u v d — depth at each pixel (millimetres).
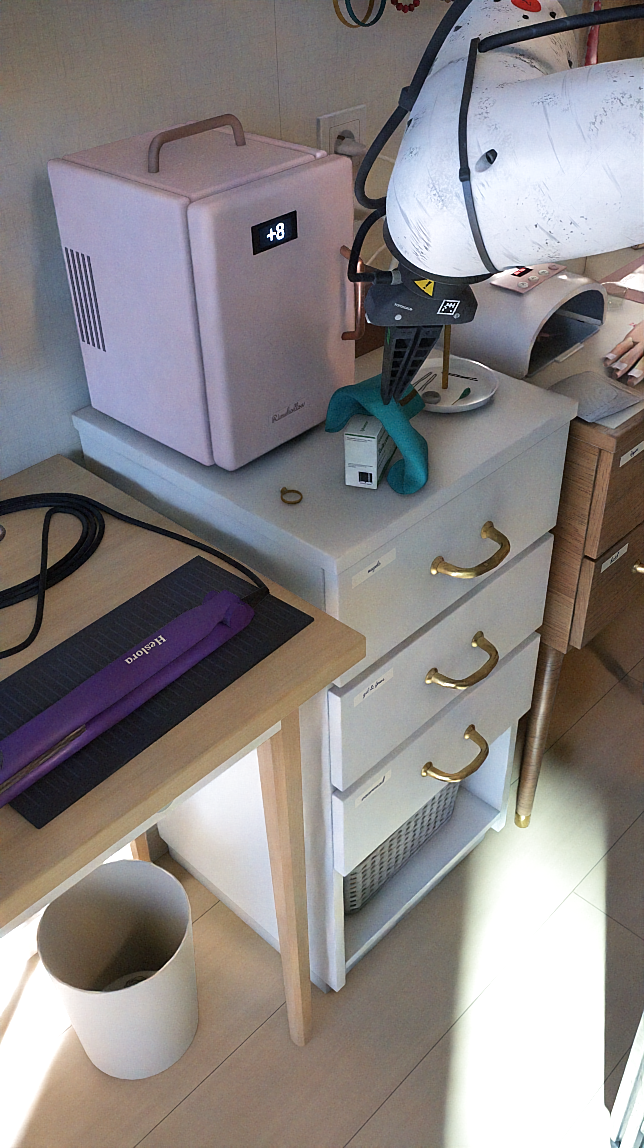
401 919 1531
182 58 1071
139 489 1120
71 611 929
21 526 1039
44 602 941
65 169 955
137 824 762
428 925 1525
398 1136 1289
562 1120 1299
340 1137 1290
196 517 1061
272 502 989
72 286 1040
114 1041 1277
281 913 1198
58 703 779
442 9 1319
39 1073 1365
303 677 852
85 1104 1331
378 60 1275
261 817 1297
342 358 1058
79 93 1004
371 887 1424
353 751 1098
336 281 1002
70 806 751
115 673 801
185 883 1595
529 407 1122
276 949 1497
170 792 776
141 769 778
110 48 1008
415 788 1254
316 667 862
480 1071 1351
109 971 1447
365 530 947
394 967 1472
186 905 1300
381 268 1445
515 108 574
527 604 1268
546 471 1154
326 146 1259
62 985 1208
